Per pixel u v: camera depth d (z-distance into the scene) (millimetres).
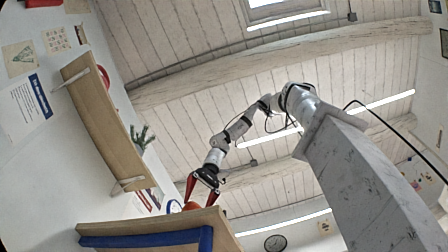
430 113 2101
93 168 965
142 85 2000
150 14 1645
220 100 2250
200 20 1735
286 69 2091
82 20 1073
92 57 843
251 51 1810
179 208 1738
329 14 1750
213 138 1063
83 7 1083
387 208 214
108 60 1335
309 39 1732
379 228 212
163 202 1562
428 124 2192
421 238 146
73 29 981
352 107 2448
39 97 695
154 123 2350
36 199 559
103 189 989
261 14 1839
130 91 1976
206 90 2165
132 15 1623
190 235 613
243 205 3507
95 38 1208
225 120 2410
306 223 3298
